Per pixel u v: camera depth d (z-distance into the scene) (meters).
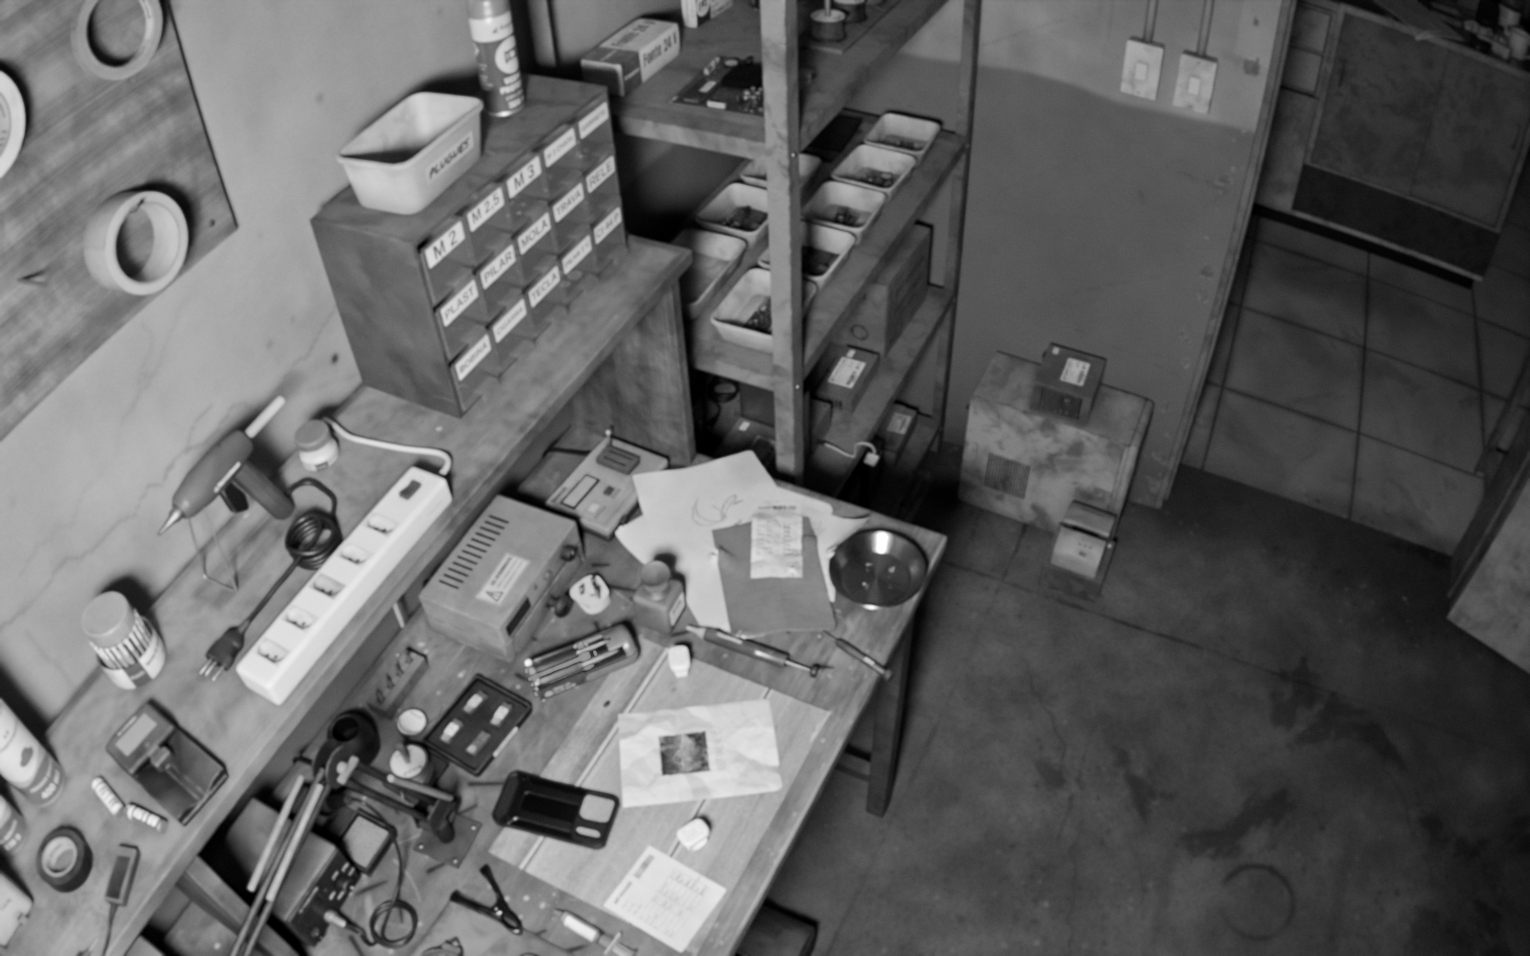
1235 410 3.069
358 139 1.137
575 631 1.566
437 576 1.528
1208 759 2.307
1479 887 2.003
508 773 1.410
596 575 1.635
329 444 1.232
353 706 1.484
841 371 2.336
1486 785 2.177
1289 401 3.092
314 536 1.132
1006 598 2.642
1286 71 3.300
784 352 1.702
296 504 1.200
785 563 1.626
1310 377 3.165
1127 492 2.651
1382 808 2.176
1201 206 2.183
